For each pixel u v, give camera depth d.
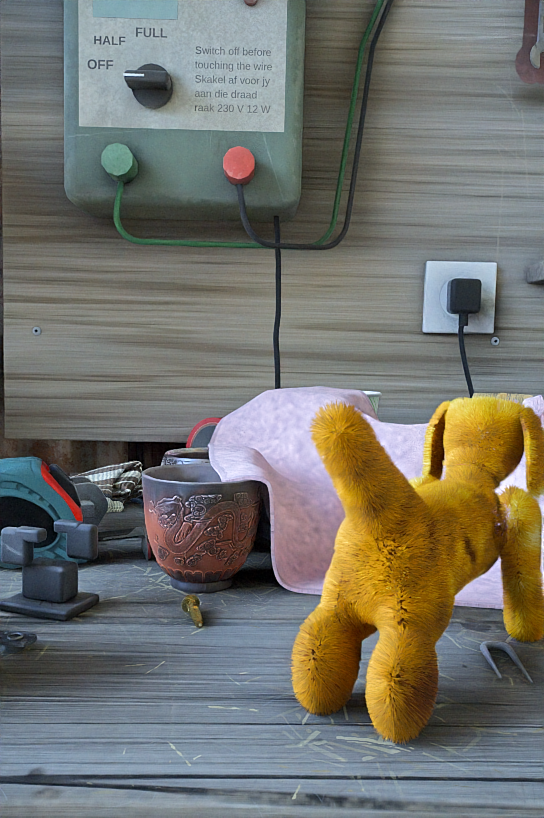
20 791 0.218
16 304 0.803
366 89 0.771
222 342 0.809
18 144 0.789
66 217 0.796
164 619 0.363
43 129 0.788
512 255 0.806
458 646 0.337
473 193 0.800
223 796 0.217
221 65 0.693
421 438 0.509
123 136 0.697
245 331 0.809
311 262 0.804
